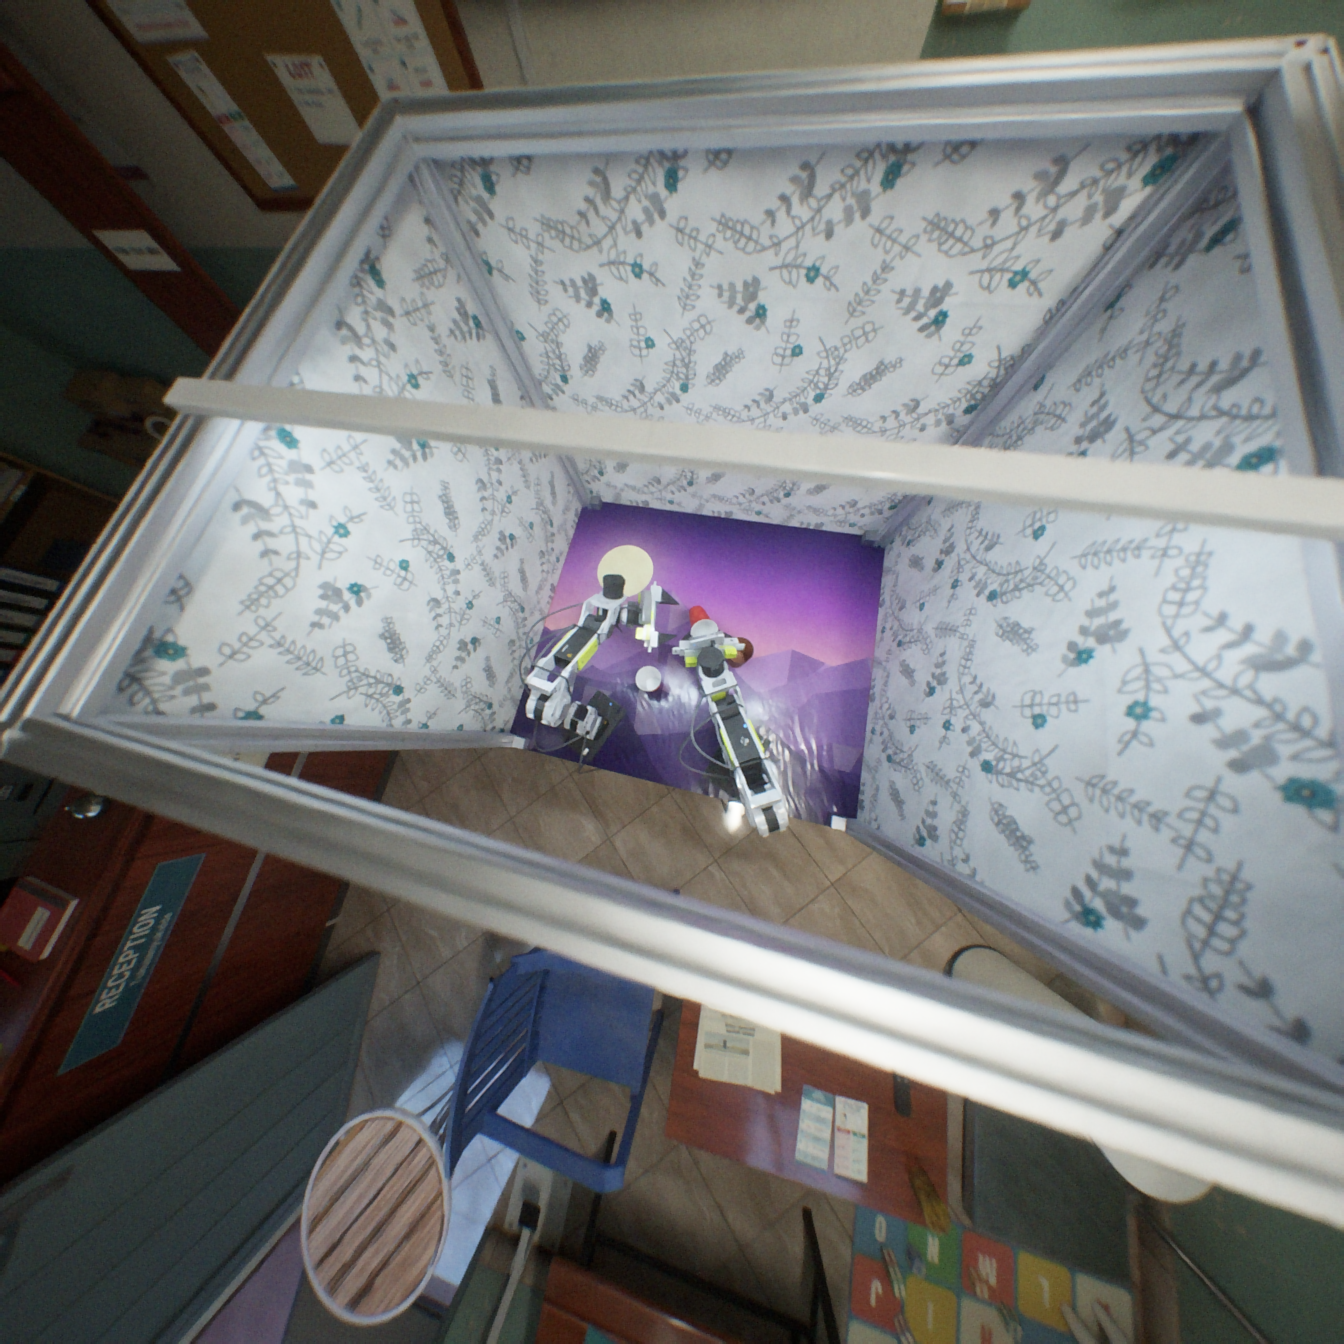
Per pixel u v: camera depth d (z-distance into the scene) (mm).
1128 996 325
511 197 591
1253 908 287
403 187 564
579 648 812
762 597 1199
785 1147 1139
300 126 885
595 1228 1357
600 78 737
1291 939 267
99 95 913
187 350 1680
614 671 1192
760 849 1749
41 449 1919
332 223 460
